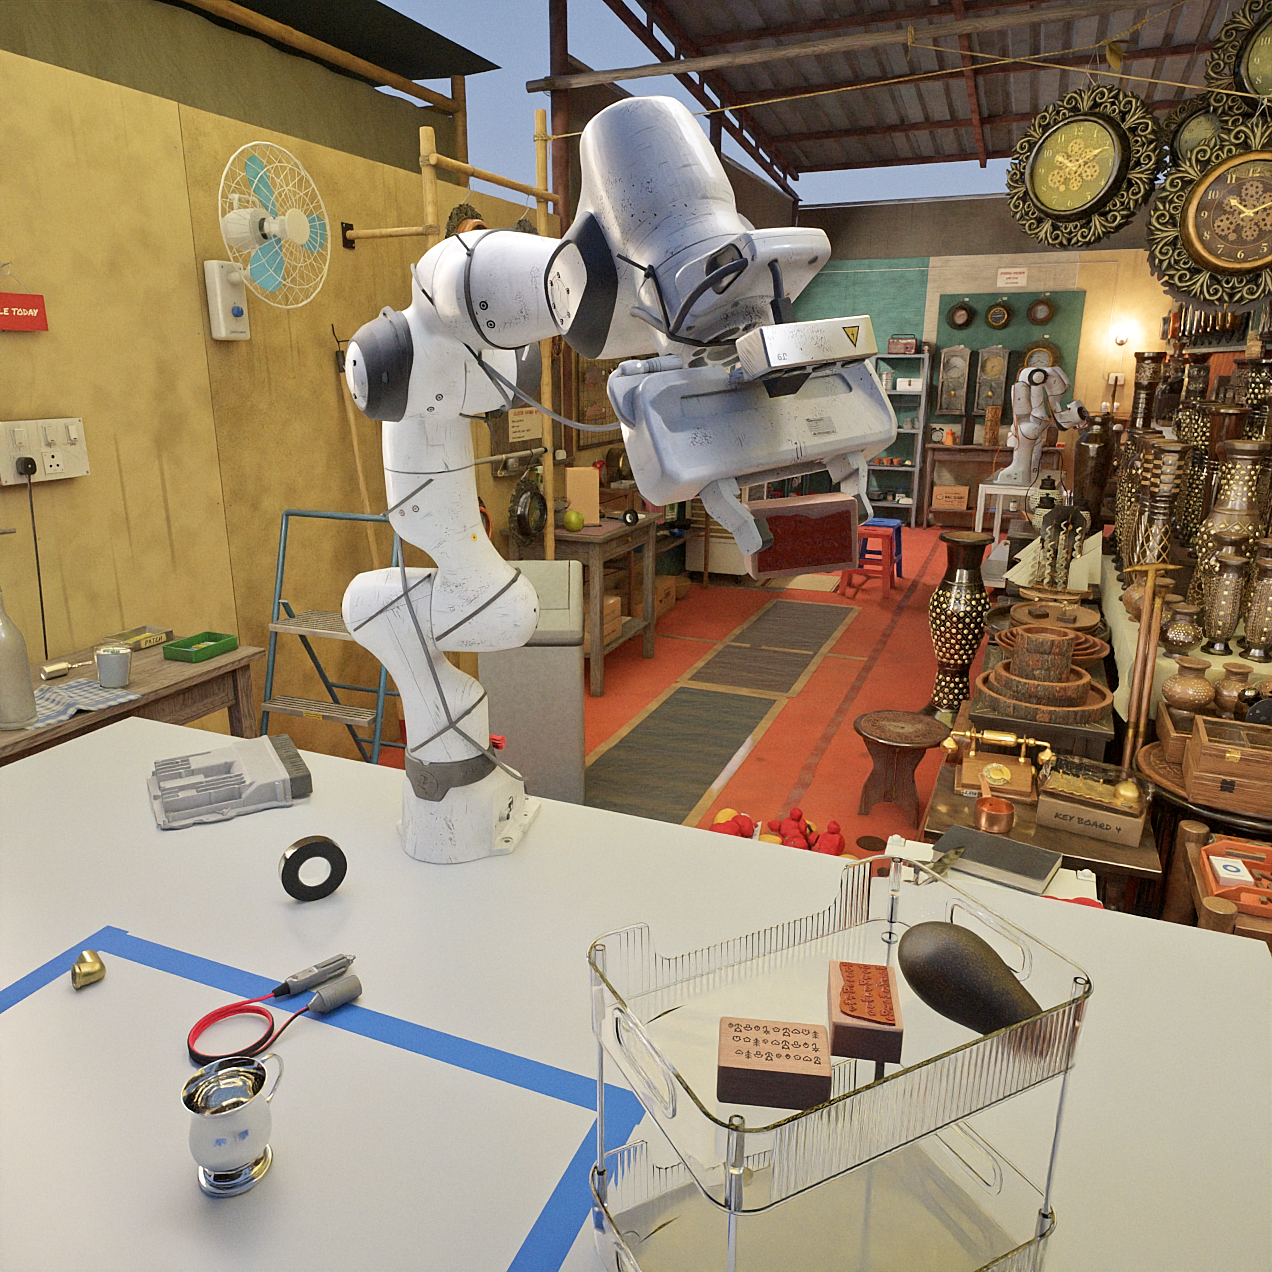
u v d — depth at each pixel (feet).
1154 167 11.209
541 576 10.576
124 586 8.667
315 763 5.214
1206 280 10.465
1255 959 3.517
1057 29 19.055
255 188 8.459
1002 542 22.438
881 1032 2.051
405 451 3.671
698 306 1.936
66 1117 2.779
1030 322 27.132
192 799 4.567
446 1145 2.682
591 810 4.674
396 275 11.772
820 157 27.739
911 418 28.805
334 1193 2.527
